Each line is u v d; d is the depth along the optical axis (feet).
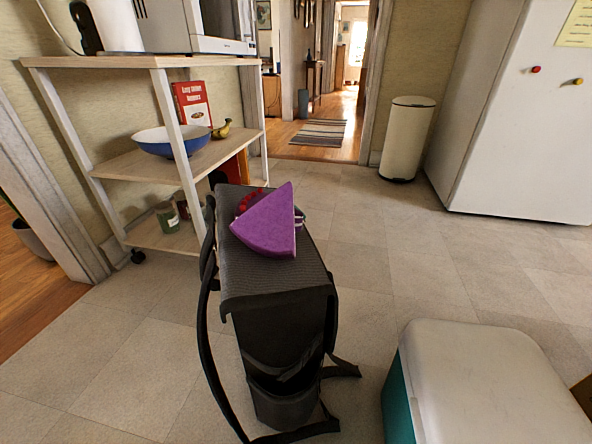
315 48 16.320
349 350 2.627
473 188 4.499
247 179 4.937
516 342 1.560
